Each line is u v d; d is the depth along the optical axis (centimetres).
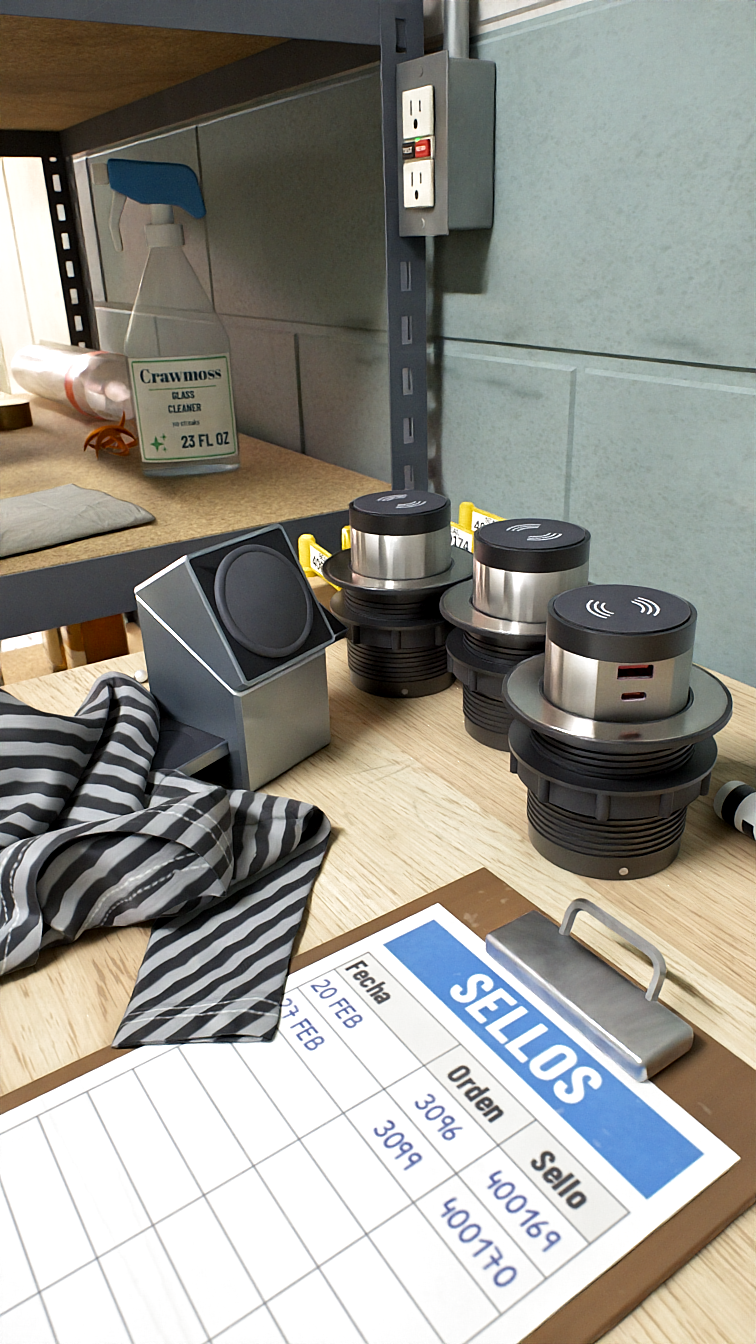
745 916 36.7
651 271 56.4
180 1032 31.2
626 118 55.2
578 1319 22.9
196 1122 28.2
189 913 37.5
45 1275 24.2
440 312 74.4
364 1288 23.6
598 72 56.0
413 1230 25.0
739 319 52.2
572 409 65.0
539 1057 30.1
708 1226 24.9
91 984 34.4
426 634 52.7
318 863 40.3
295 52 78.3
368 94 75.2
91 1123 28.3
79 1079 29.8
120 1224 25.4
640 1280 23.7
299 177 87.0
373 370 84.6
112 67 87.5
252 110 91.3
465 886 38.3
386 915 36.8
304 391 96.4
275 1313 23.1
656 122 53.5
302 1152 27.2
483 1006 32.1
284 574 45.7
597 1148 27.0
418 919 36.3
